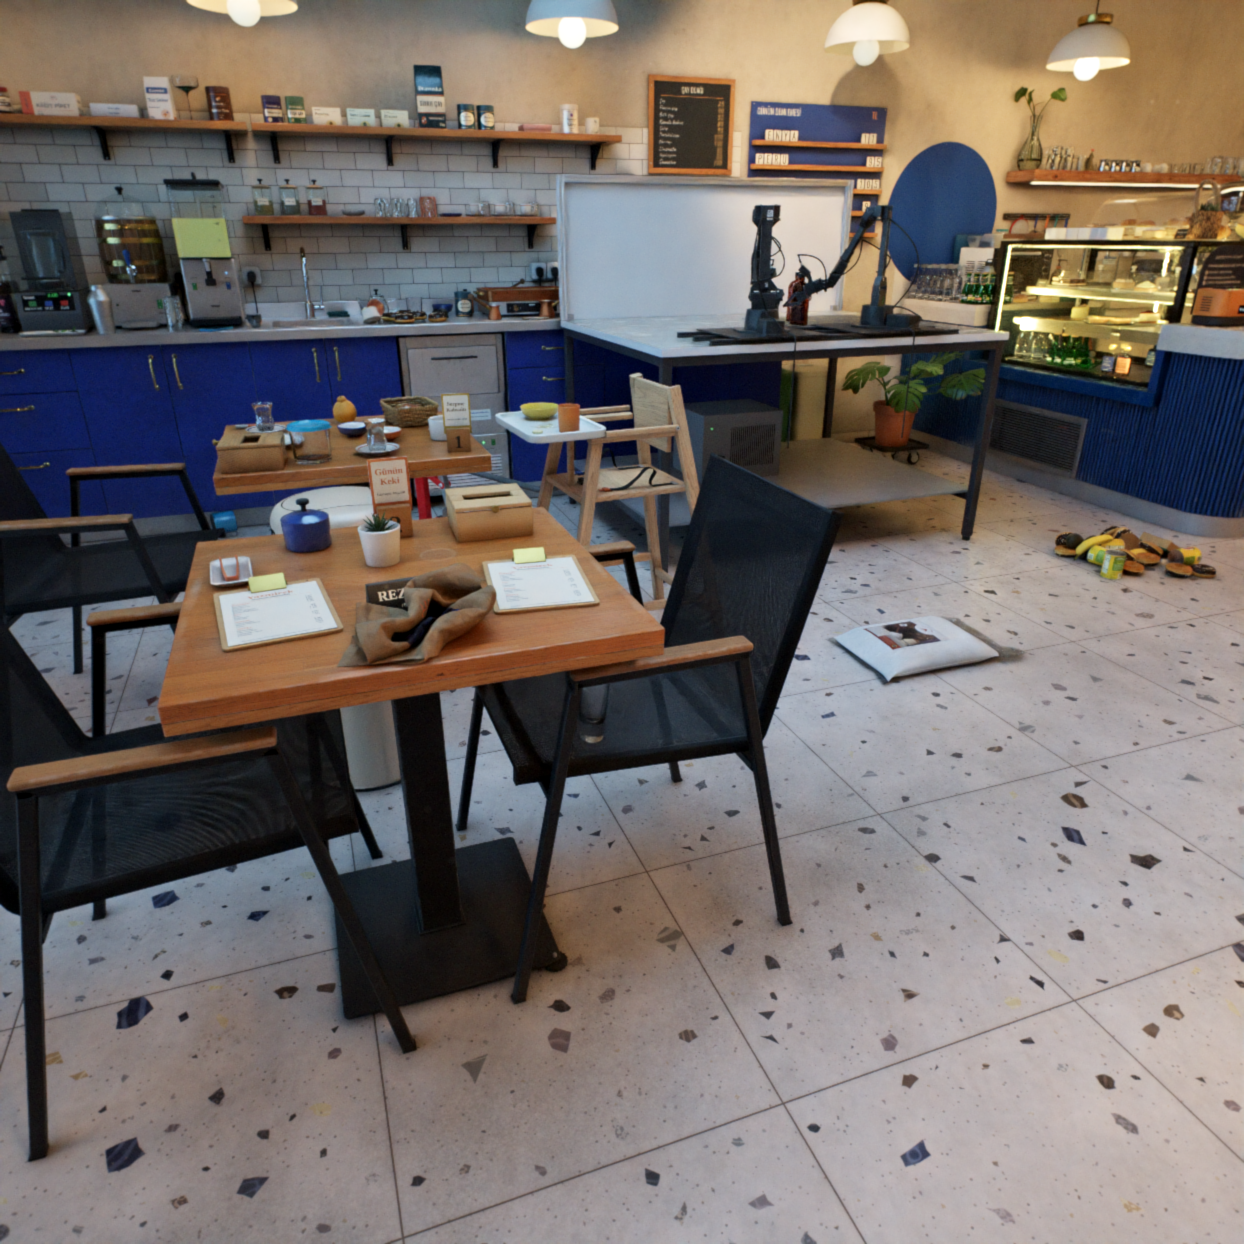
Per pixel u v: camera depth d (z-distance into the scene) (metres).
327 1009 1.588
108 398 3.783
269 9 3.761
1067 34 4.871
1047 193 5.686
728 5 4.608
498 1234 1.229
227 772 1.506
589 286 4.215
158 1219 1.249
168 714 1.096
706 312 4.467
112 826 1.390
